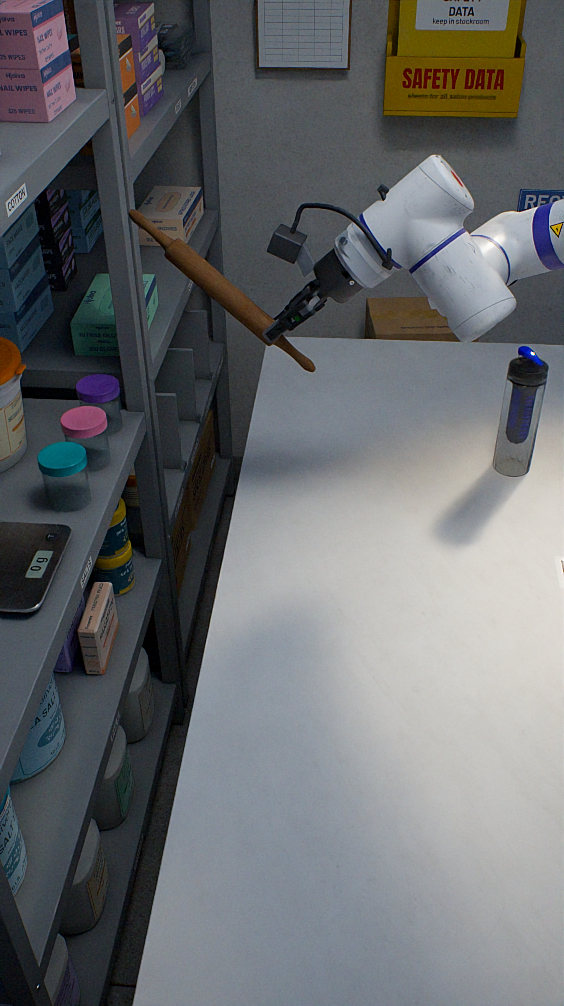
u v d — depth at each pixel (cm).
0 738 108.9
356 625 138.2
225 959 98.0
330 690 128.0
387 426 182.9
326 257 137.0
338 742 120.8
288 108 230.6
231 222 250.0
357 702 126.2
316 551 152.1
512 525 157.3
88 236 215.4
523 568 148.3
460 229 130.3
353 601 142.4
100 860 165.5
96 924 167.5
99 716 156.9
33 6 115.0
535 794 114.2
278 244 135.3
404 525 157.4
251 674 130.4
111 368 171.2
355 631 137.1
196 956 98.3
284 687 128.5
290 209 246.3
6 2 117.5
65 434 162.3
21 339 175.5
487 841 109.1
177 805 113.3
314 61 219.7
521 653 133.4
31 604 124.8
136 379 164.0
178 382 222.7
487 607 141.1
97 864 163.2
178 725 222.7
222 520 287.2
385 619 139.1
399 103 216.8
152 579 184.9
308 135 234.1
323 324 266.2
